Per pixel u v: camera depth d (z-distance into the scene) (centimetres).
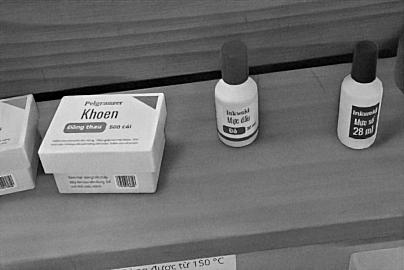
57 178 38.6
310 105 44.6
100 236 36.0
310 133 41.9
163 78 54.6
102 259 35.5
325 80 47.1
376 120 38.8
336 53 49.6
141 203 38.0
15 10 45.0
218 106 40.0
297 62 54.6
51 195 39.5
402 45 43.6
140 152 35.9
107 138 37.1
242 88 39.1
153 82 54.8
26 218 38.0
